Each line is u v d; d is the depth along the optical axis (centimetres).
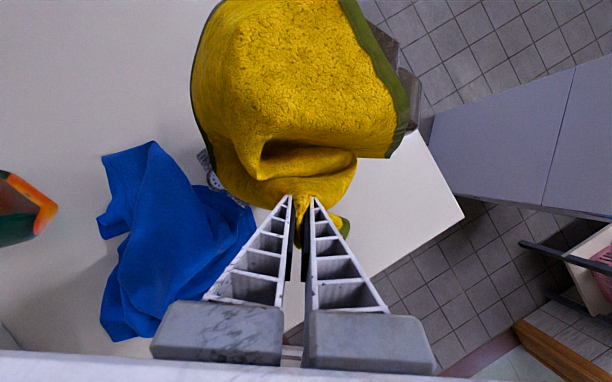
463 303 132.1
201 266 30.1
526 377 138.4
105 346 33.5
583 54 127.7
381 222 35.4
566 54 126.9
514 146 77.3
